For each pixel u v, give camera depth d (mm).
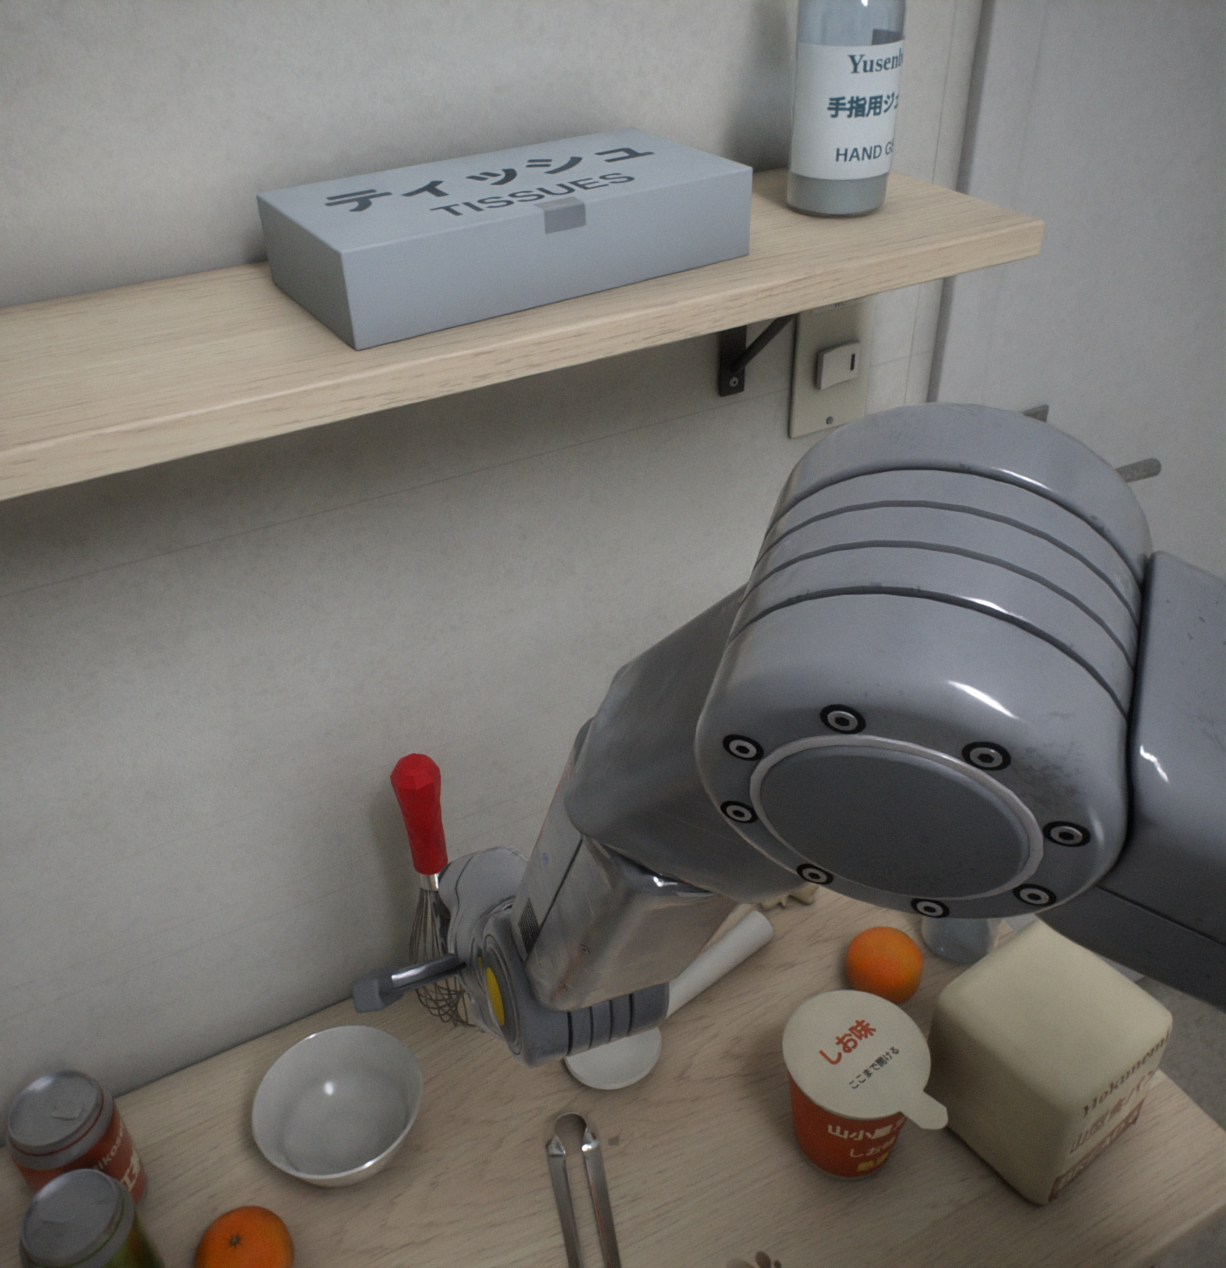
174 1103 895
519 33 649
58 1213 703
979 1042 783
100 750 748
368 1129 860
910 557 245
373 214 548
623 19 673
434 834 808
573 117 687
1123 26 853
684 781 302
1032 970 814
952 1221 804
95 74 564
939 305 901
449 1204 824
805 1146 826
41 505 654
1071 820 236
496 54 649
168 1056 911
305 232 536
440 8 623
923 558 244
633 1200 823
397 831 907
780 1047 920
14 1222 823
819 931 1012
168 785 786
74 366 526
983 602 237
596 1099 888
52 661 703
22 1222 697
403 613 807
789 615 251
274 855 860
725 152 747
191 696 760
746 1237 799
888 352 900
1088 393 1043
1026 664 230
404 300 531
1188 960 275
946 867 260
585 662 912
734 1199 821
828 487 274
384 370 515
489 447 773
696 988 946
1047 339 981
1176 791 238
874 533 253
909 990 928
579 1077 886
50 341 551
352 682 815
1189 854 243
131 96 576
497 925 522
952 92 807
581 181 585
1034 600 239
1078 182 909
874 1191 823
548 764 949
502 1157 852
